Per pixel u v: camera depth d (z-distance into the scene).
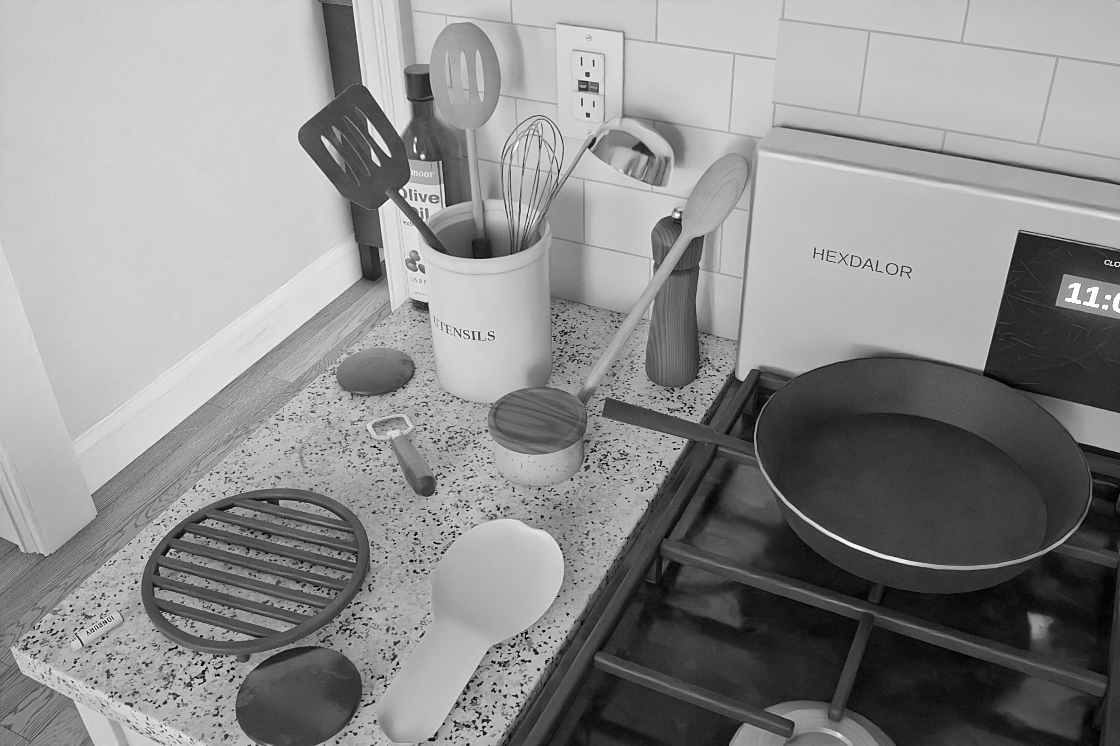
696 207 0.953
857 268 0.942
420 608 0.830
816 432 0.943
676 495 0.887
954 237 0.886
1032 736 0.736
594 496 0.933
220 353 2.607
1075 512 0.798
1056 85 0.851
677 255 0.960
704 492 0.953
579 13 1.006
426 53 1.107
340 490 0.945
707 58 0.973
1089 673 0.726
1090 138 0.860
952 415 0.946
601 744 0.741
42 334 2.124
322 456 0.984
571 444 0.927
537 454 0.918
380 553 0.880
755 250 0.978
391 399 1.055
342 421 1.027
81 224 2.147
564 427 0.937
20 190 1.995
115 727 0.875
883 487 0.881
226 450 2.449
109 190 2.191
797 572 0.871
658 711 0.762
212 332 2.586
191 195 2.409
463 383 1.036
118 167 2.197
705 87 0.989
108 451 2.344
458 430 1.012
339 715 0.737
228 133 2.467
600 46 1.009
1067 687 0.769
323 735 0.724
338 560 0.850
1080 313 0.868
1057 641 0.805
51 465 2.124
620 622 0.832
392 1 1.072
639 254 1.122
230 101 2.447
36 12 1.929
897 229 0.905
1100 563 0.824
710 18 0.952
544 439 0.924
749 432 1.022
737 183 0.936
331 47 2.682
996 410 0.921
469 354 1.013
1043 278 0.867
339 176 0.930
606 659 0.748
